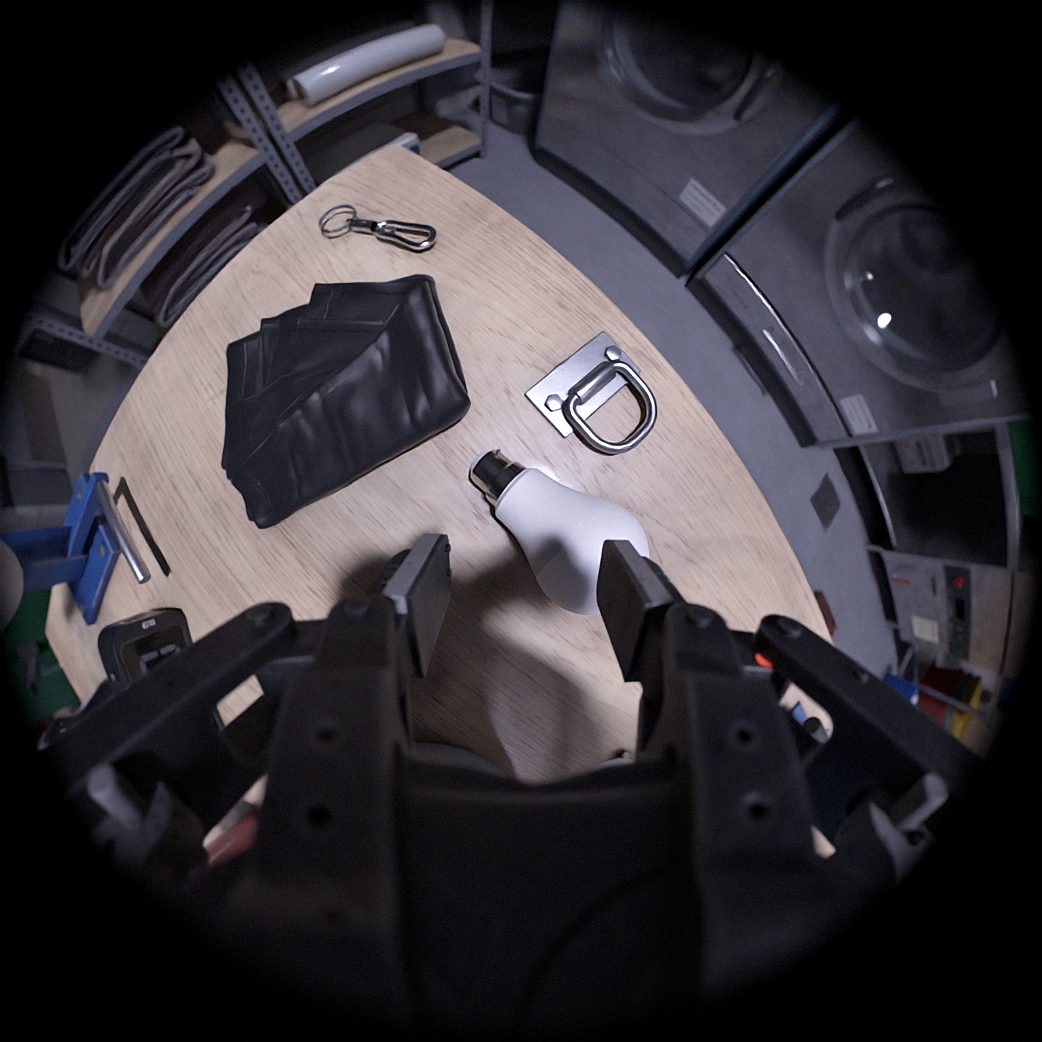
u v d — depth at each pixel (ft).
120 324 2.221
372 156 0.555
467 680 0.652
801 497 3.825
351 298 0.543
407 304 0.498
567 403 0.602
